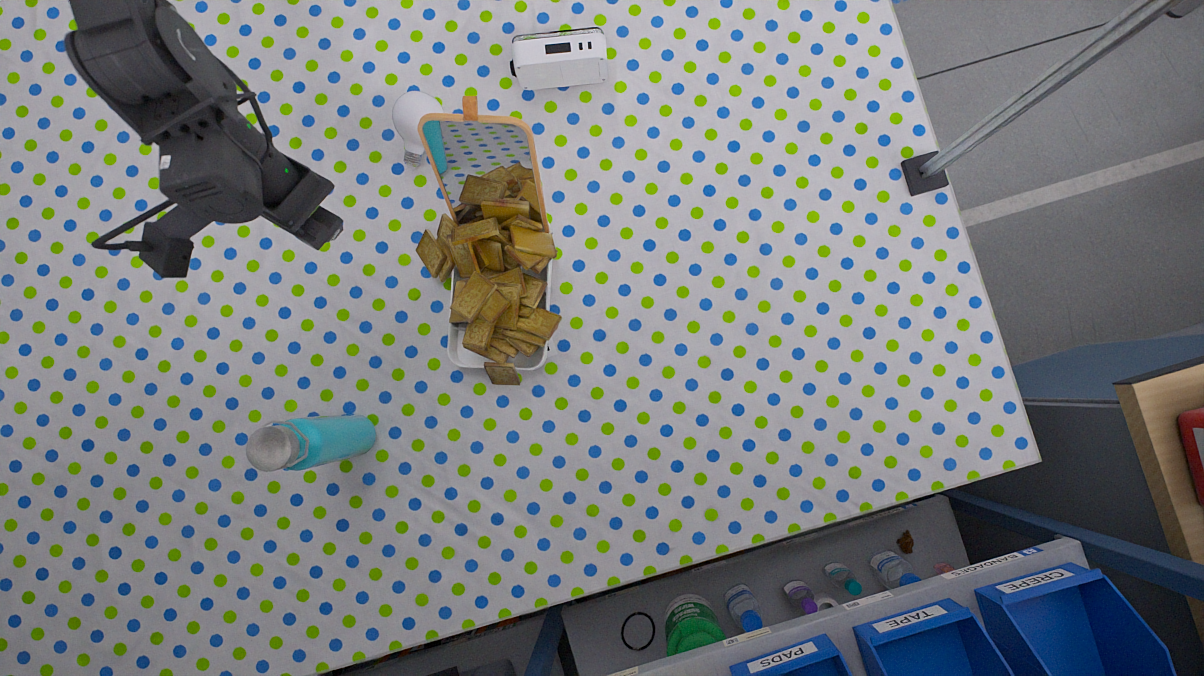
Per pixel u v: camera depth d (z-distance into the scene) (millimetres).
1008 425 886
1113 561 769
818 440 885
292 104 910
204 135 479
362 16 917
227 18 917
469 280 818
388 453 886
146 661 873
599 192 903
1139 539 880
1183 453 783
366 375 891
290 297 897
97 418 889
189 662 872
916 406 887
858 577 1150
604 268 898
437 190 904
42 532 882
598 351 892
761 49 913
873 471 883
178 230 540
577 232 900
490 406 889
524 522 881
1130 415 805
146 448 887
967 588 815
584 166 905
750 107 909
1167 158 1673
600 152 906
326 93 911
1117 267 1660
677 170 904
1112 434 871
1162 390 787
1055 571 799
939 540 1153
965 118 1680
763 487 882
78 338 895
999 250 1663
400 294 897
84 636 874
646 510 881
